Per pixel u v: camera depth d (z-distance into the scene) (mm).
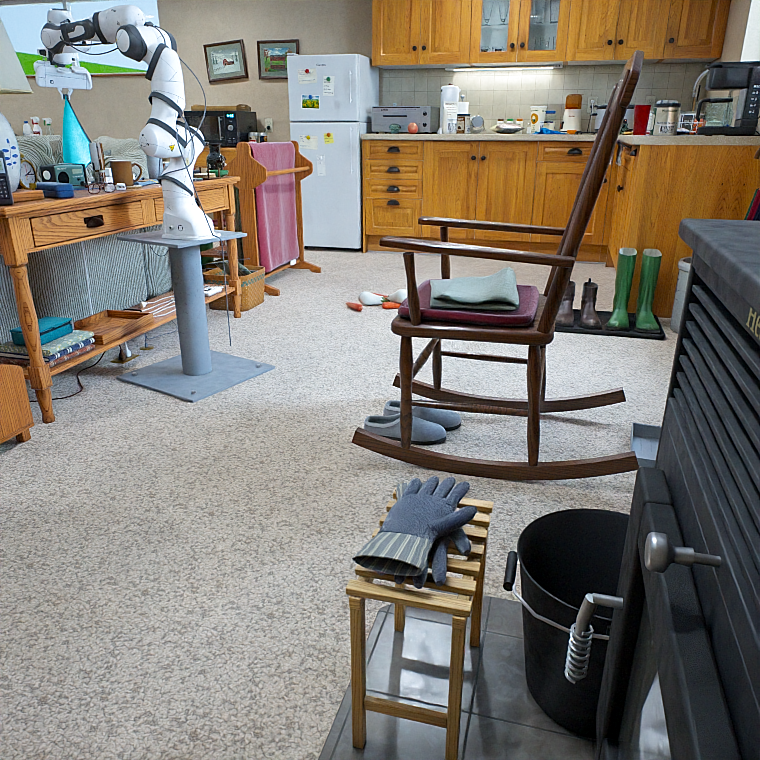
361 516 1678
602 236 4778
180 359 2789
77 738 1063
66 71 2521
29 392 2466
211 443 2068
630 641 674
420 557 912
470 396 2320
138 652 1239
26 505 1723
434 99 5306
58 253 2674
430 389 2350
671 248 3354
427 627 1288
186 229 2356
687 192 3244
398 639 1257
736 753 364
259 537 1590
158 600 1376
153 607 1356
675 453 643
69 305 2764
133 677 1182
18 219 1983
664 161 3223
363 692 998
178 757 1031
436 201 5012
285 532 1610
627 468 1742
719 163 3162
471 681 1162
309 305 3709
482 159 4783
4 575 1452
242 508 1712
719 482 515
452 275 4494
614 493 1789
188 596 1388
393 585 1424
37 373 2129
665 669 453
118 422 2215
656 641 492
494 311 1791
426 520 989
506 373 2674
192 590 1406
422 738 1052
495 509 1711
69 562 1496
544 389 2233
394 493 1167
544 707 1095
